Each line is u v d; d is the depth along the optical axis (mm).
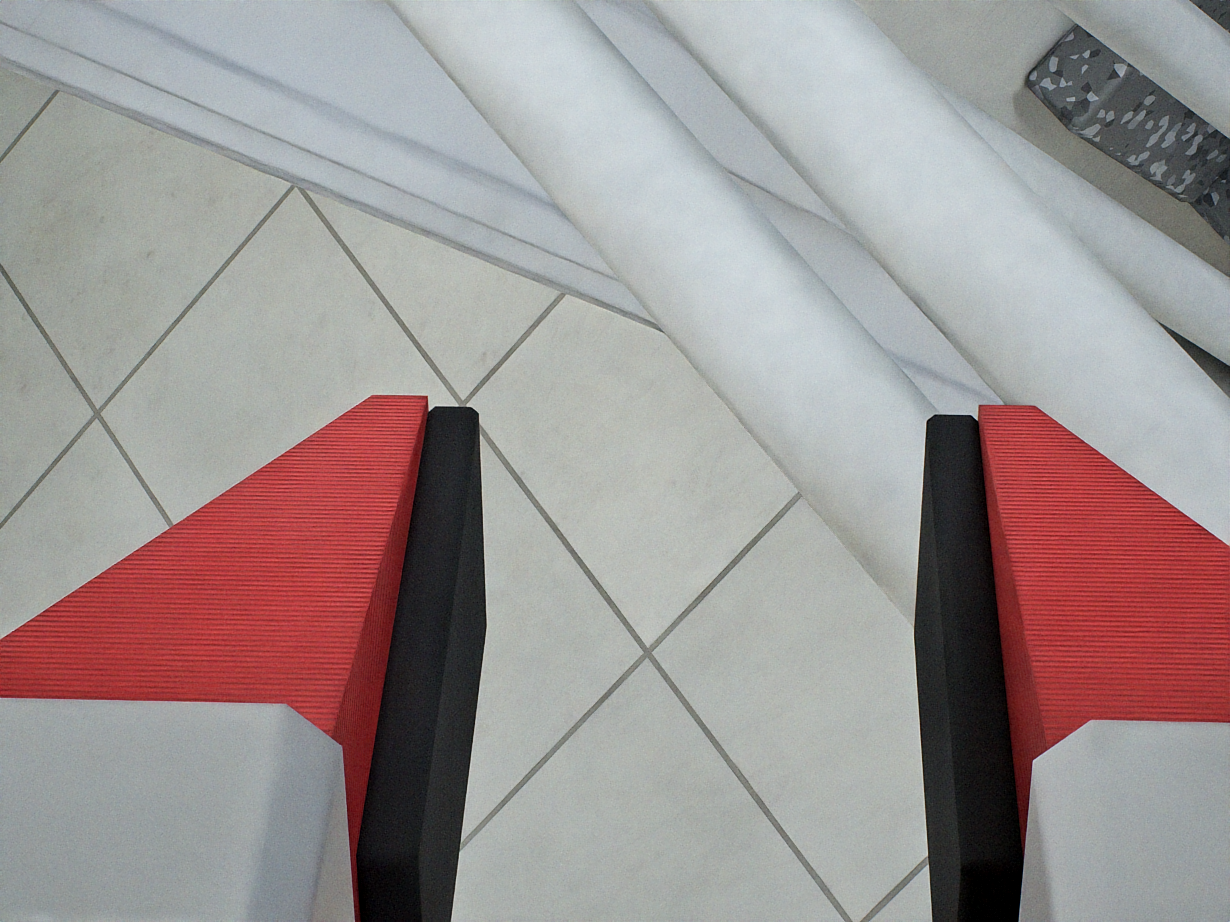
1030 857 87
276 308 1898
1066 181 336
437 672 108
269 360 1894
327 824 85
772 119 174
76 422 1970
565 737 1730
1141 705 95
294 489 112
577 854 1712
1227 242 637
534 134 181
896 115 170
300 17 460
